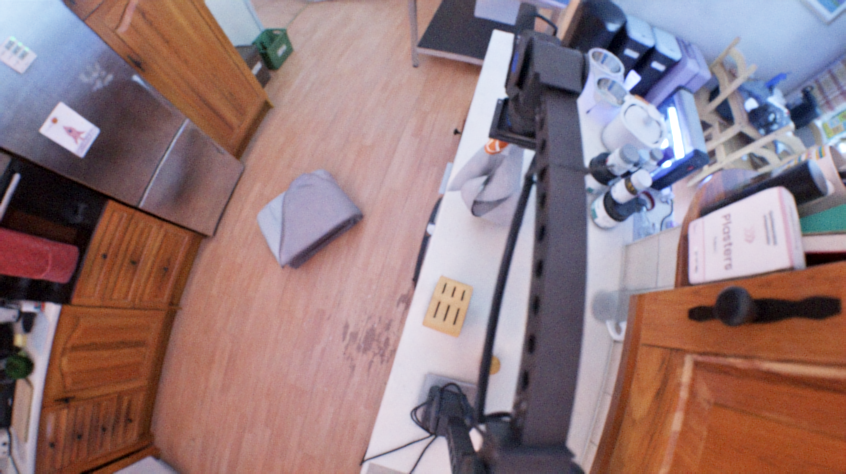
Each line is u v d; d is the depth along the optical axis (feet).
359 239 5.510
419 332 2.227
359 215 5.213
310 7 8.077
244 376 4.597
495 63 3.145
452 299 1.665
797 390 0.255
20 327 1.860
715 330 0.498
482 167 1.985
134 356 3.598
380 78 6.810
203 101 4.243
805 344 0.262
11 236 1.385
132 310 3.556
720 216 0.596
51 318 2.000
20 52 1.032
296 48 7.304
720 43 4.701
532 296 0.610
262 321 4.960
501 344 2.202
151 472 3.145
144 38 2.585
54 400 1.905
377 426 1.978
